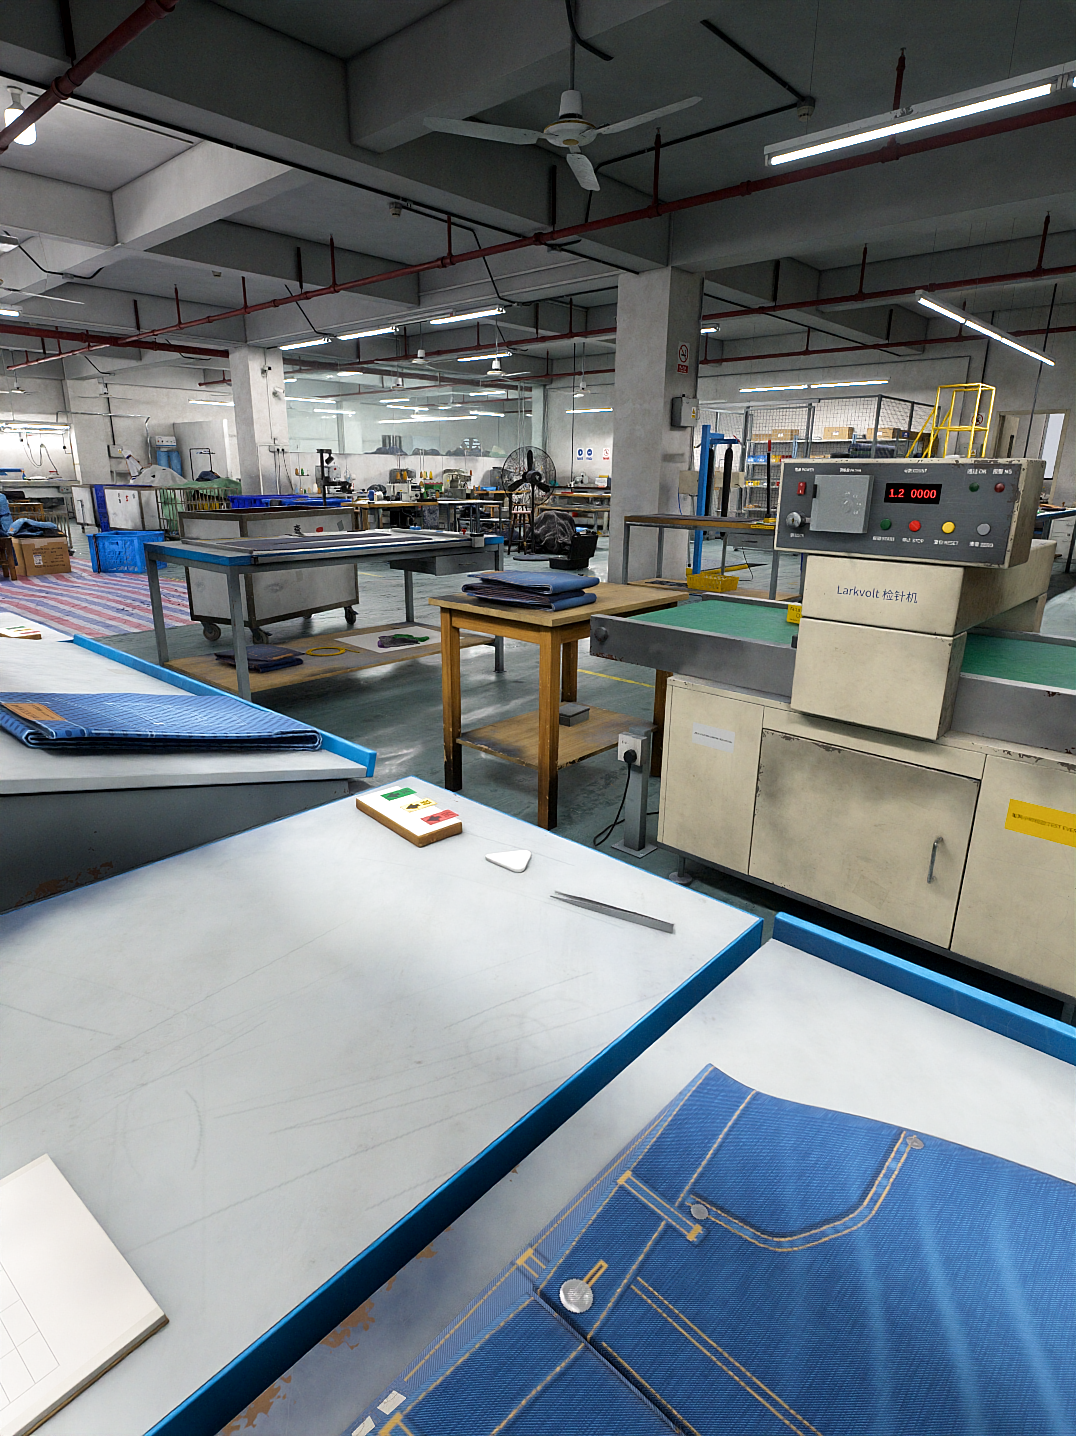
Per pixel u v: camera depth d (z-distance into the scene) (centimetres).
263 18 422.3
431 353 1243.8
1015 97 311.8
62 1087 52.8
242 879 79.6
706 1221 43.7
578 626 263.8
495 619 269.4
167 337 1159.1
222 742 107.1
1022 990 191.1
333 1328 41.1
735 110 524.2
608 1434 34.1
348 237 823.9
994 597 183.9
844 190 613.8
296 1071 54.4
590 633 245.5
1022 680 179.5
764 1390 35.9
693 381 787.7
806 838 203.0
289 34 437.7
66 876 84.8
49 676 137.9
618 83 489.2
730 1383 36.2
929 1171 47.3
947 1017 61.4
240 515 509.8
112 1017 59.6
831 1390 36.0
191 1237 42.7
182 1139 48.9
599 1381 36.1
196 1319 38.6
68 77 365.3
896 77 434.9
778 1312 39.3
